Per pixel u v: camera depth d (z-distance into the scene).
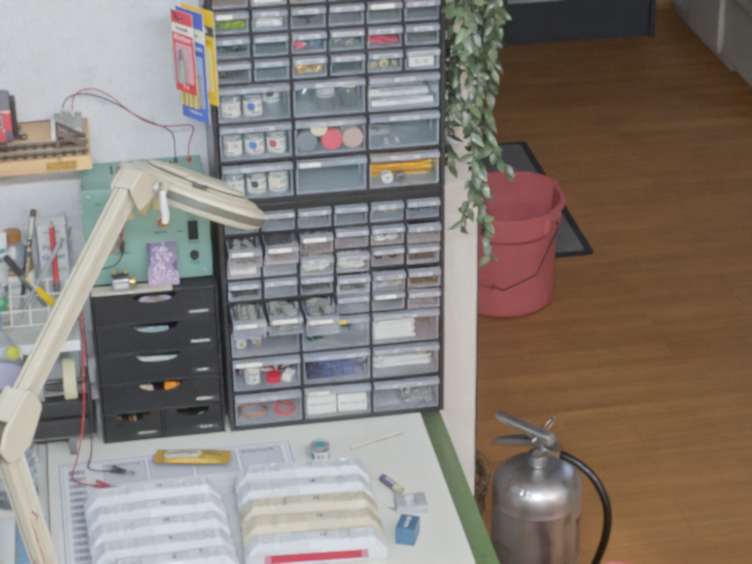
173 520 2.818
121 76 2.972
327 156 3.065
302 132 2.904
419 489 2.961
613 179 5.808
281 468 2.944
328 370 3.106
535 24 6.864
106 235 2.396
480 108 2.989
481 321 4.997
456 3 2.810
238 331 2.995
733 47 6.470
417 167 2.995
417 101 2.921
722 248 5.374
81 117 2.942
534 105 6.357
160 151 3.044
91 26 2.925
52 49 2.931
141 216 2.939
